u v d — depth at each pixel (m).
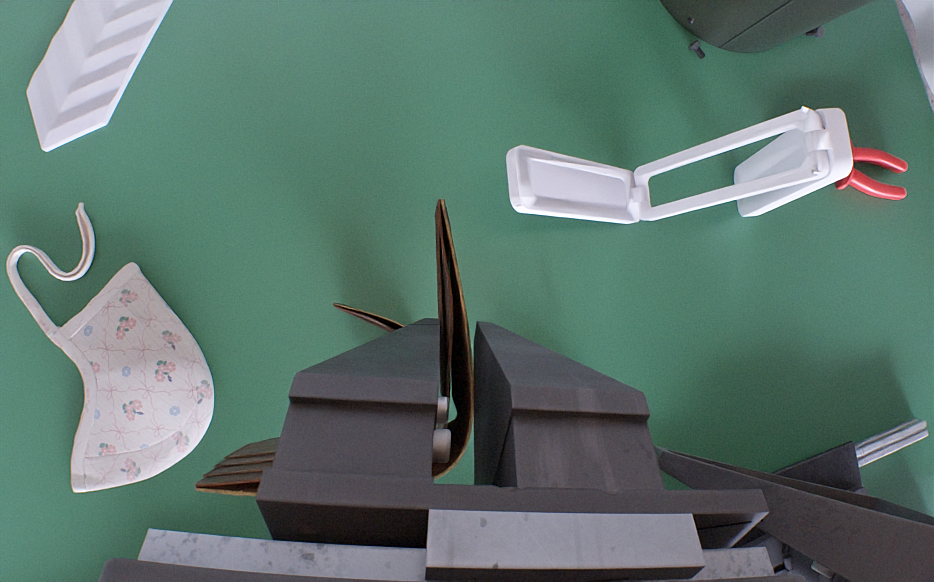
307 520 0.077
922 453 0.611
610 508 0.078
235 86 0.527
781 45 0.627
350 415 0.088
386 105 0.548
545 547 0.073
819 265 0.608
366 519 0.077
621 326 0.565
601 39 0.590
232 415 0.501
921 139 0.650
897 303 0.621
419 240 0.542
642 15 0.601
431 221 0.545
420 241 0.542
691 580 0.071
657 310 0.573
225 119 0.523
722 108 0.606
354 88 0.545
